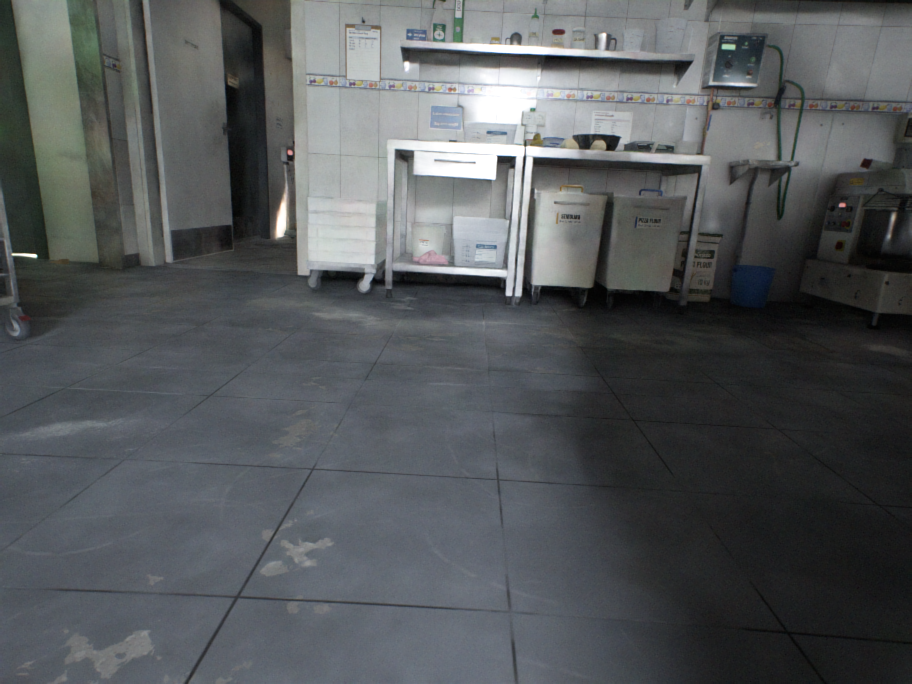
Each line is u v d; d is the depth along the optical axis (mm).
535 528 1079
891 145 3738
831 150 3751
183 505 1094
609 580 944
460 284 4009
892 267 3152
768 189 3818
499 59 3652
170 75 4039
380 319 2767
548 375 2028
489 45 3395
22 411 1486
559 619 851
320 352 2154
